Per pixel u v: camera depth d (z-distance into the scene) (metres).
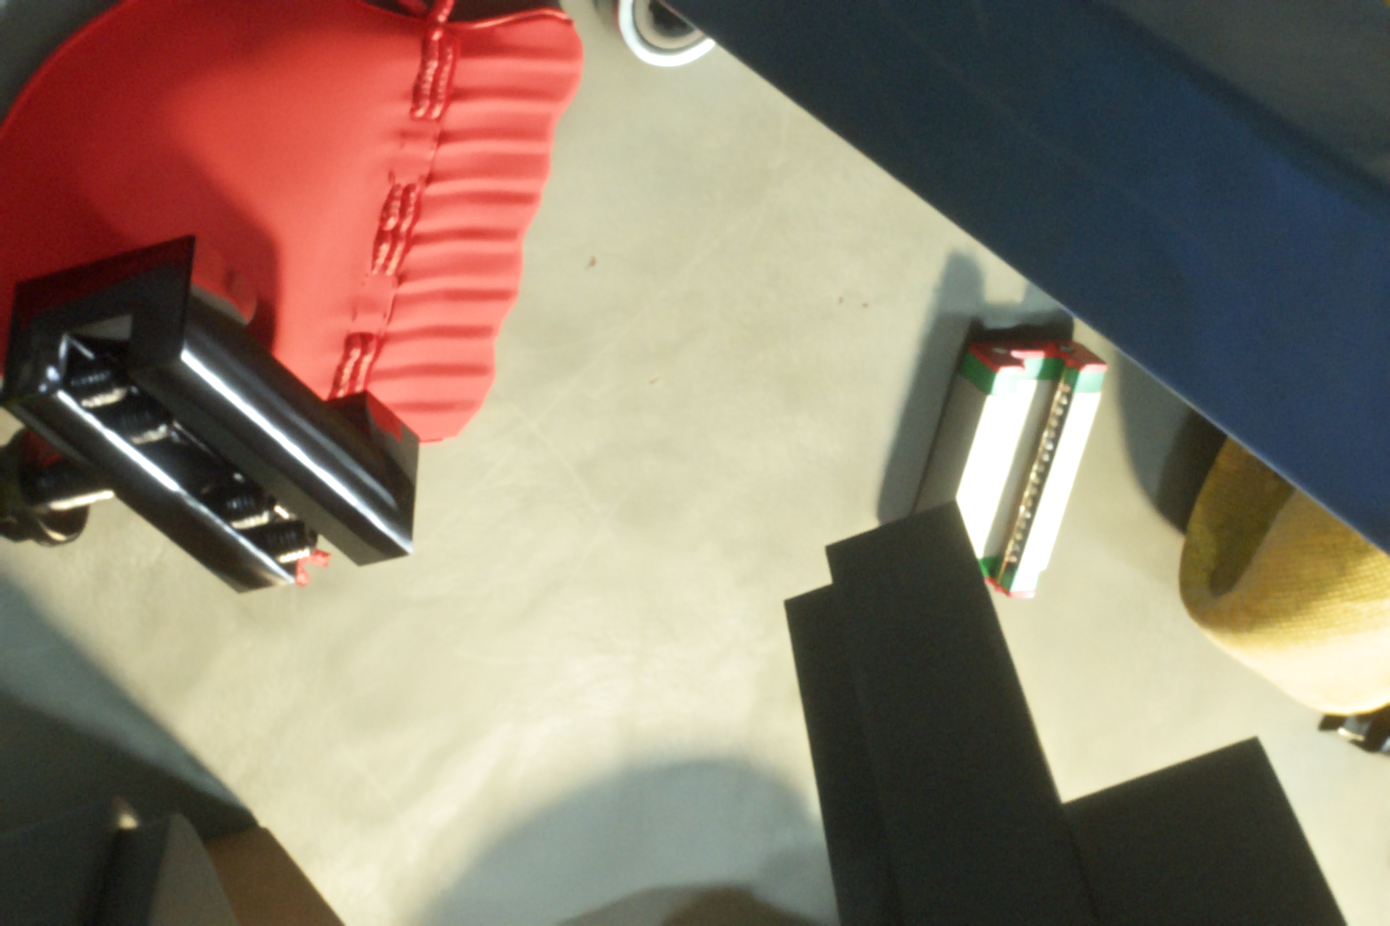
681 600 0.803
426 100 0.691
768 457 0.796
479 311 0.727
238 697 0.750
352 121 0.679
